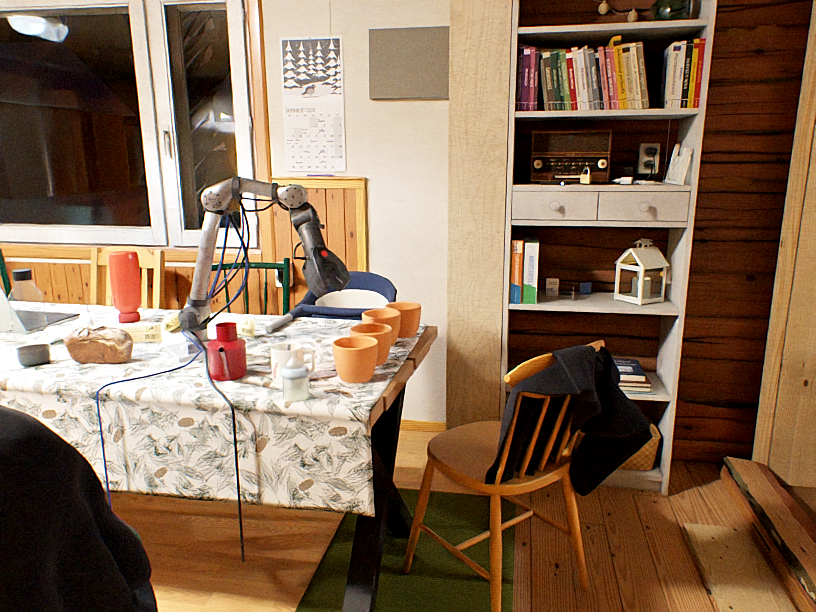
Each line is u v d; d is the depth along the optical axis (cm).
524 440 164.8
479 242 241.7
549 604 190.6
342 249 296.4
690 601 192.1
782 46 237.0
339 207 292.1
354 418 144.1
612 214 231.3
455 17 225.3
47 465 102.3
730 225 254.8
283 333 209.1
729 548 214.6
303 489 152.2
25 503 98.8
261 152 292.6
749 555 211.0
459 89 230.5
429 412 308.8
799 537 208.5
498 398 254.6
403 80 273.0
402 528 216.8
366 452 146.0
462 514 237.5
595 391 159.2
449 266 245.9
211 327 216.7
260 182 177.4
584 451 184.5
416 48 269.8
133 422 159.2
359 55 276.6
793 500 233.0
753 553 212.0
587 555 213.9
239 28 280.8
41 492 100.7
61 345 196.4
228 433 153.5
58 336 202.4
